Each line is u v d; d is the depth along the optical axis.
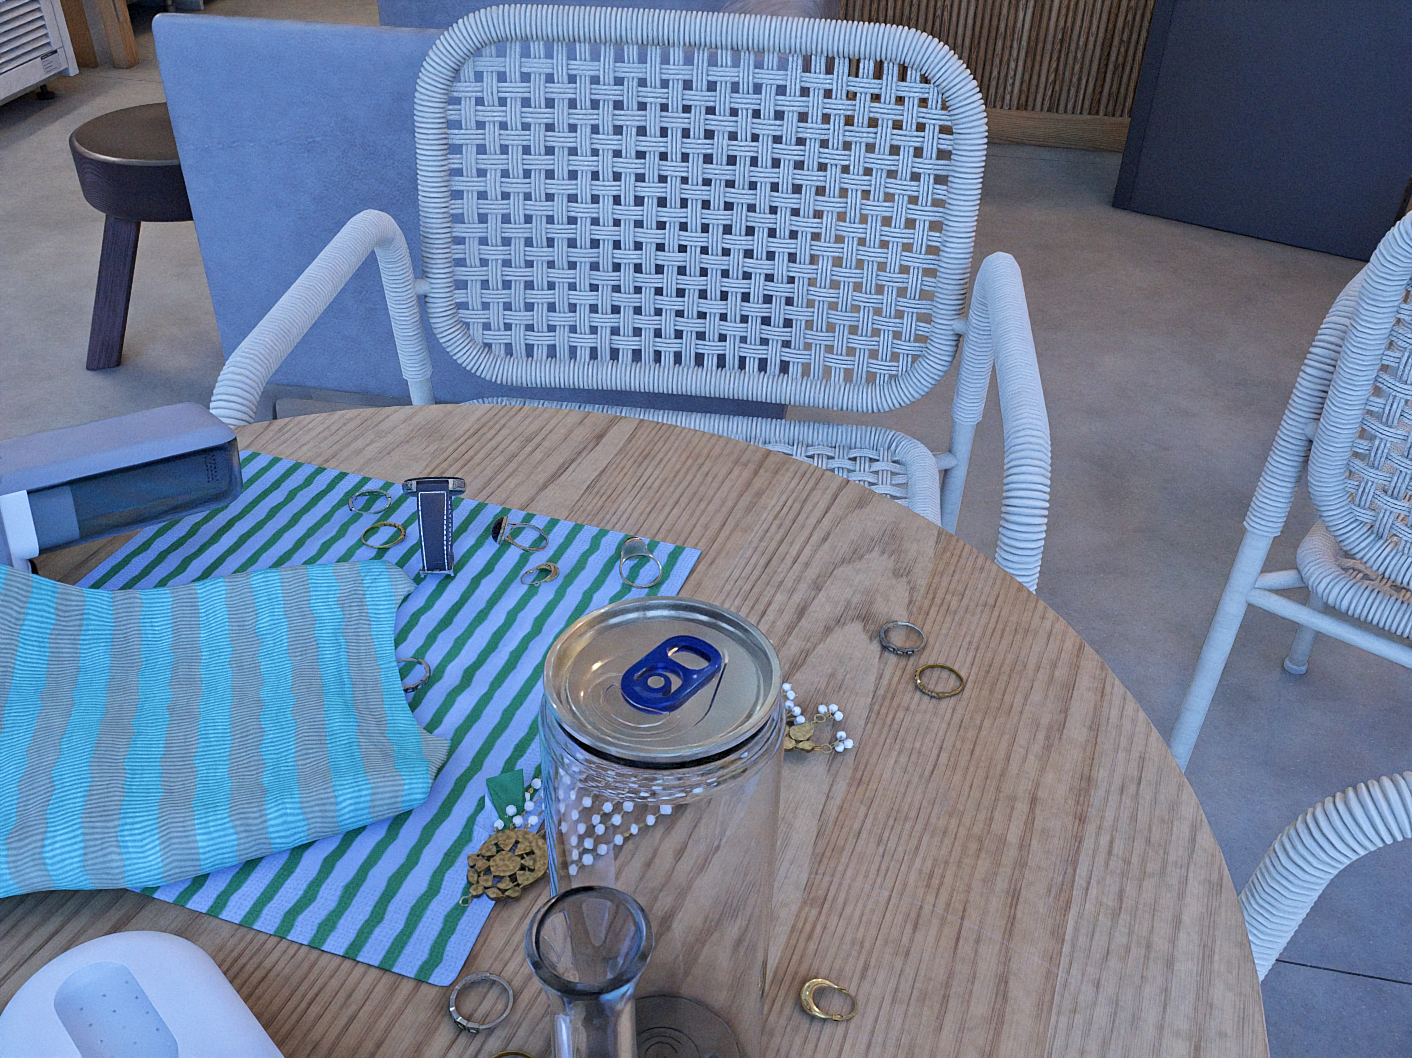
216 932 0.428
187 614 0.542
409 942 0.425
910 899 0.444
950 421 2.166
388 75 1.372
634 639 0.312
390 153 1.419
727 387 1.250
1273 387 2.281
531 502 0.632
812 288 1.210
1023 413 0.866
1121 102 3.167
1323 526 1.145
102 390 2.188
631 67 1.150
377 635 0.543
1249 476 2.047
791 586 0.582
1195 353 2.379
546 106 1.365
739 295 1.225
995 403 2.218
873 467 1.229
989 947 0.429
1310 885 0.632
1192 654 1.698
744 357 1.499
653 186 1.191
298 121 1.415
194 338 2.345
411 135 1.404
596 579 0.582
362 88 1.384
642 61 1.330
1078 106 3.189
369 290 1.519
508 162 1.189
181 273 2.562
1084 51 3.122
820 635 0.555
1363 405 0.986
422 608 0.563
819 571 0.592
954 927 0.435
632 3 1.828
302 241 1.495
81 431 0.550
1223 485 2.025
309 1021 0.402
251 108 1.415
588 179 1.193
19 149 3.079
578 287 1.235
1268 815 1.476
